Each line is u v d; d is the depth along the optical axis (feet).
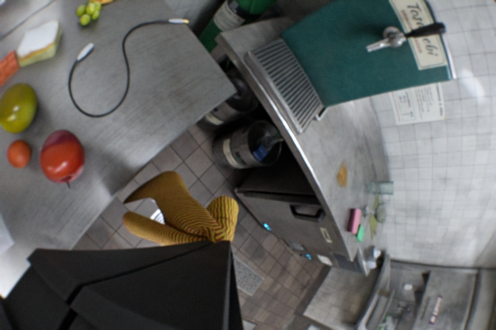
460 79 1.012
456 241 2.240
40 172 0.563
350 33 1.106
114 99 0.821
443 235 2.567
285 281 5.316
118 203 2.888
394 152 2.705
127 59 0.832
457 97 1.203
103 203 0.784
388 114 2.366
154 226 0.457
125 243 2.892
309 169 1.775
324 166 1.920
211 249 0.235
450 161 1.805
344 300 4.877
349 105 2.523
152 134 0.957
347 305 4.641
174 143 3.572
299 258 5.709
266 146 3.163
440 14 0.682
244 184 3.982
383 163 2.970
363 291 4.664
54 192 0.614
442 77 0.734
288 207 2.771
